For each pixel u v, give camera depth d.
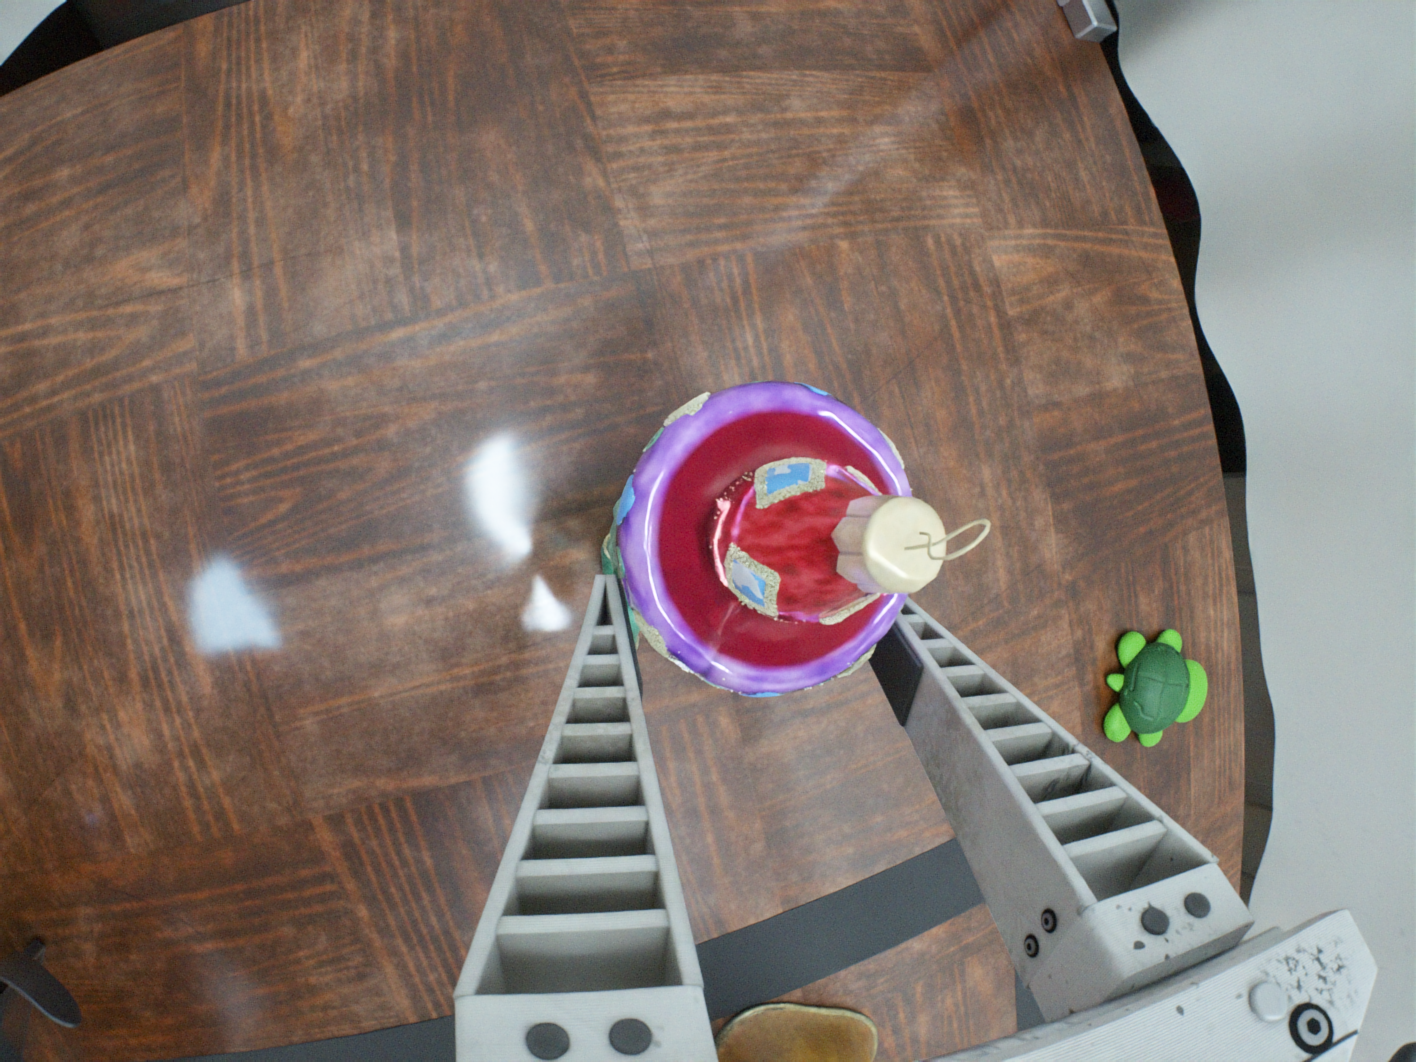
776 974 0.271
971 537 0.291
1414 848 0.258
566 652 0.250
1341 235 0.243
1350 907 0.287
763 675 0.135
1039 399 0.300
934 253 0.286
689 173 0.260
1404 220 0.209
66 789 0.201
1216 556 0.333
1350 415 0.274
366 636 0.233
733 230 0.264
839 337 0.275
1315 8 0.204
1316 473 0.296
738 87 0.264
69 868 0.200
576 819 0.099
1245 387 0.329
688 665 0.134
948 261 0.288
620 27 0.252
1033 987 0.096
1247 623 0.561
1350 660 0.289
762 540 0.116
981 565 0.292
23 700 0.197
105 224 0.203
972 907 0.295
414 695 0.237
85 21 0.642
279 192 0.222
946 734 0.129
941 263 0.287
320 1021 0.225
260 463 0.223
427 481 0.238
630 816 0.101
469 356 0.241
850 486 0.112
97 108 0.198
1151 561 0.319
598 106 0.250
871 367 0.279
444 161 0.237
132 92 0.202
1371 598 0.272
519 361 0.245
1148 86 0.312
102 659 0.207
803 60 0.271
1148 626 0.319
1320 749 0.323
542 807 0.103
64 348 0.201
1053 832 0.107
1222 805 0.342
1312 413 0.296
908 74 0.284
